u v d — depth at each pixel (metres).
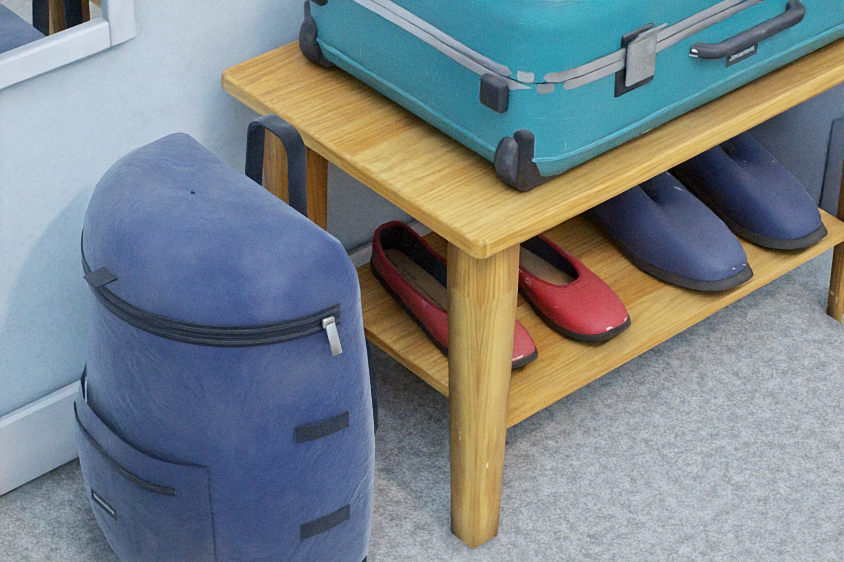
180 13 2.152
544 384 2.218
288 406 1.998
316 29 2.143
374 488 2.297
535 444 2.357
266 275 1.927
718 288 2.321
